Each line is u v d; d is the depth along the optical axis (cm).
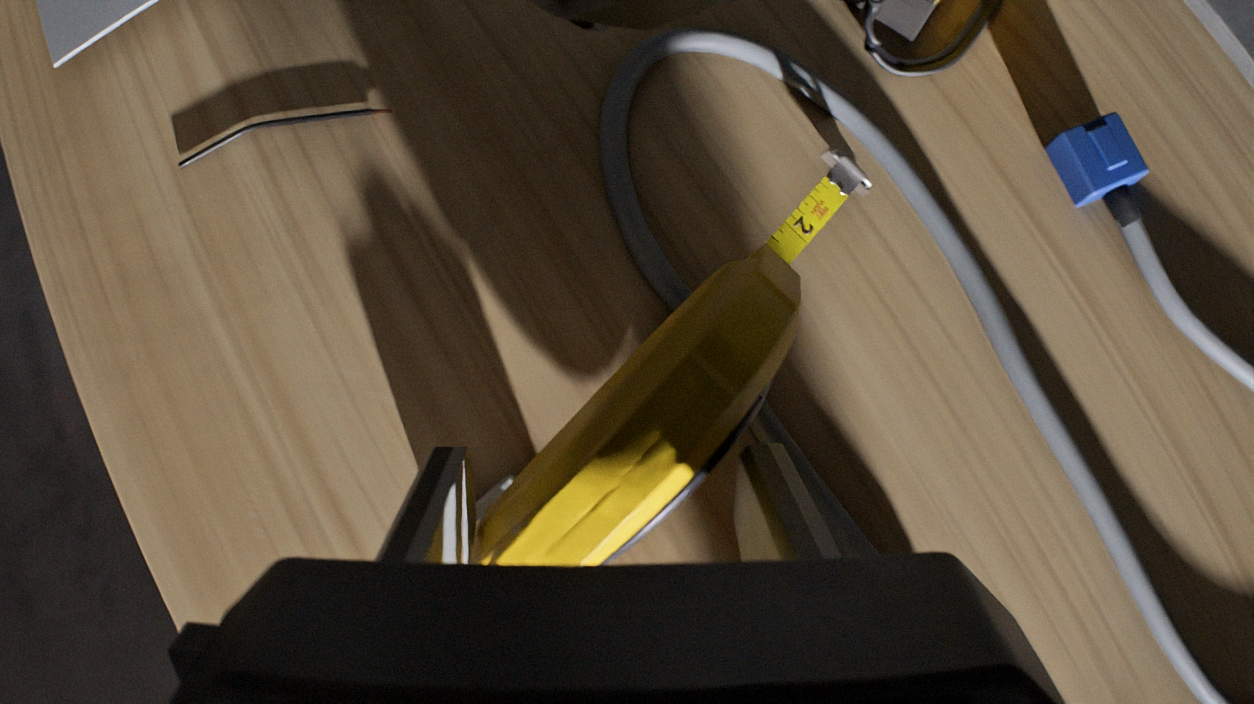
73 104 28.3
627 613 9.1
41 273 26.6
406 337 25.5
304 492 24.4
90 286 26.4
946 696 7.8
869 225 25.8
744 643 8.6
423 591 9.5
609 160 25.8
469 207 26.4
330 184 26.8
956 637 8.4
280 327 25.7
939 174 26.2
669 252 25.8
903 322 25.0
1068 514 23.3
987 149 26.4
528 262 25.9
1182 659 21.2
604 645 8.6
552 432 24.6
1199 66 27.1
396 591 9.5
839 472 24.0
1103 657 22.1
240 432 24.9
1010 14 27.7
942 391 24.4
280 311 25.8
